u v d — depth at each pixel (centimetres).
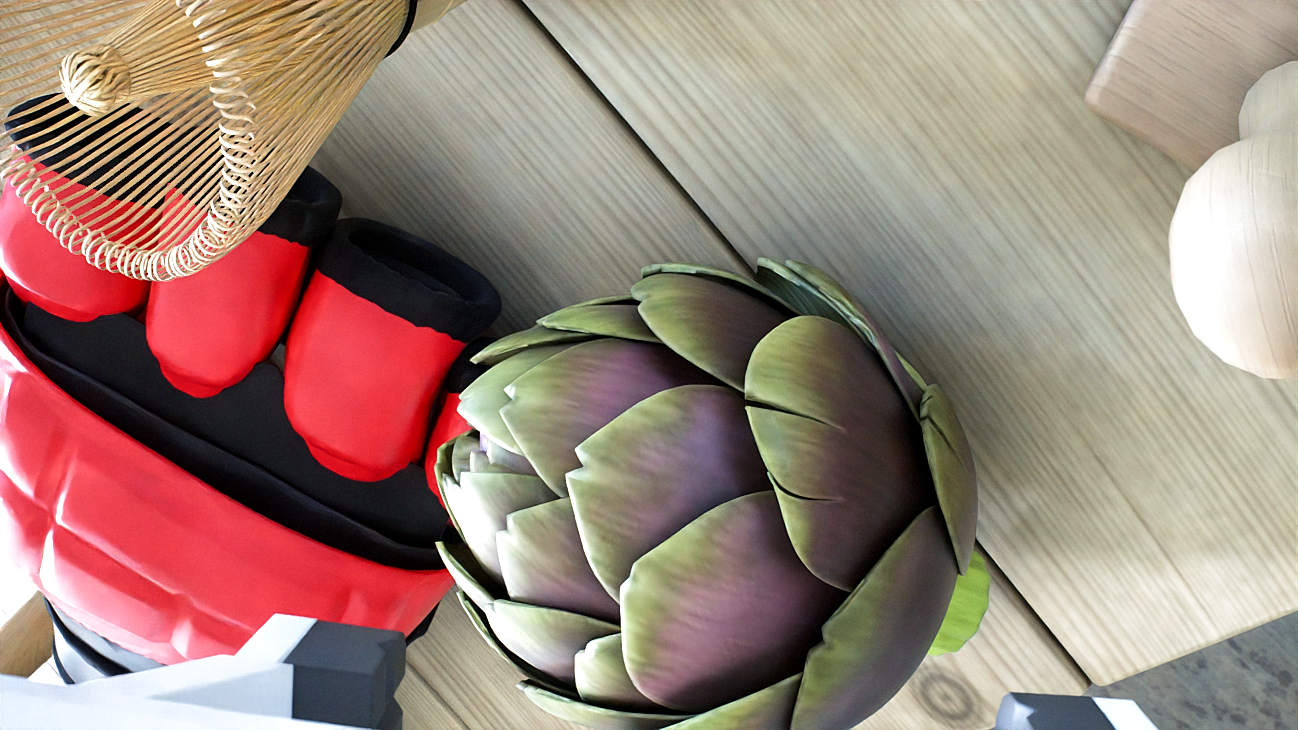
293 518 30.4
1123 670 28.2
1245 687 117.9
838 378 21.3
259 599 29.6
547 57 27.1
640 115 26.8
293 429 29.4
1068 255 24.0
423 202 30.7
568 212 28.9
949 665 30.4
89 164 25.2
